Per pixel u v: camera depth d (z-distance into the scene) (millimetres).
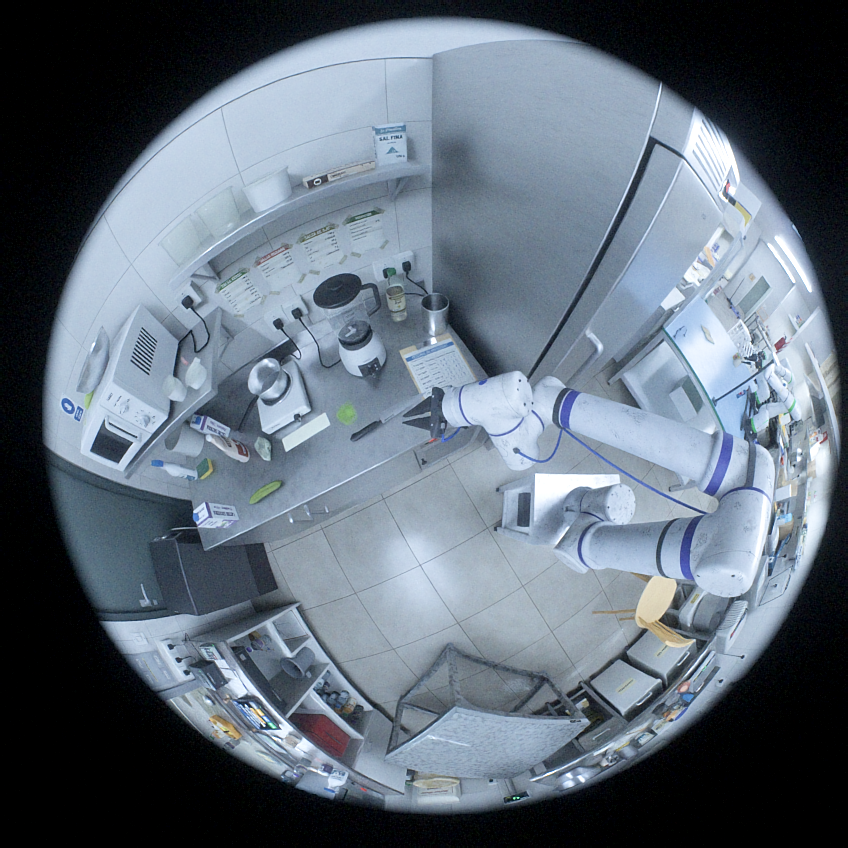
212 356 500
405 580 1411
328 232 633
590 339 526
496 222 518
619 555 433
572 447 1765
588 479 988
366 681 1050
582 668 1051
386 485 1335
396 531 1535
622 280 335
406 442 858
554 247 420
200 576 677
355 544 1488
